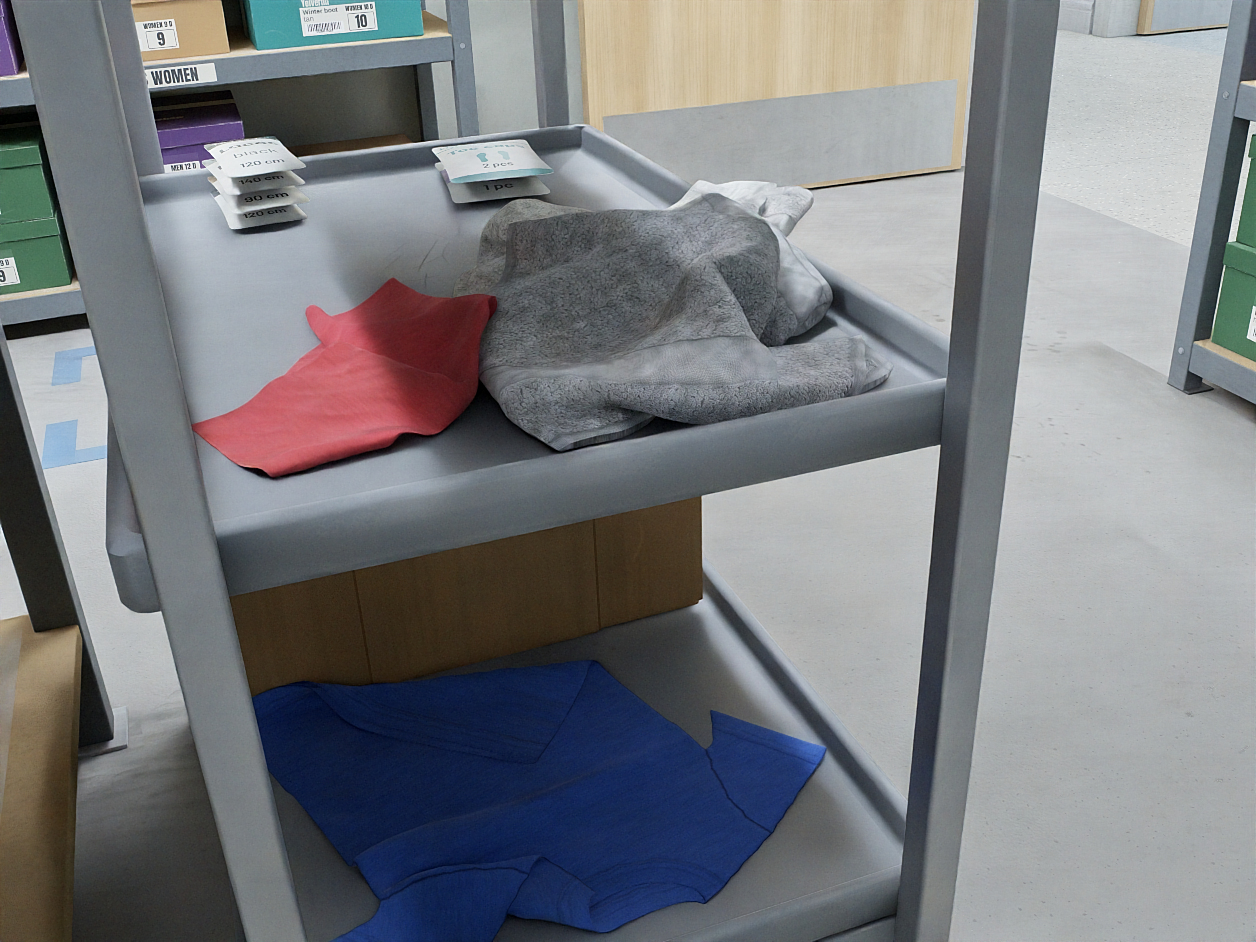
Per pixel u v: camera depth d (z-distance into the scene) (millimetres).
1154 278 2247
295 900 556
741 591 1383
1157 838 1027
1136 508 1513
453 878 753
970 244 545
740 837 799
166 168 2164
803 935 729
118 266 412
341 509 508
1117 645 1267
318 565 514
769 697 929
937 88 2840
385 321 696
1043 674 1230
